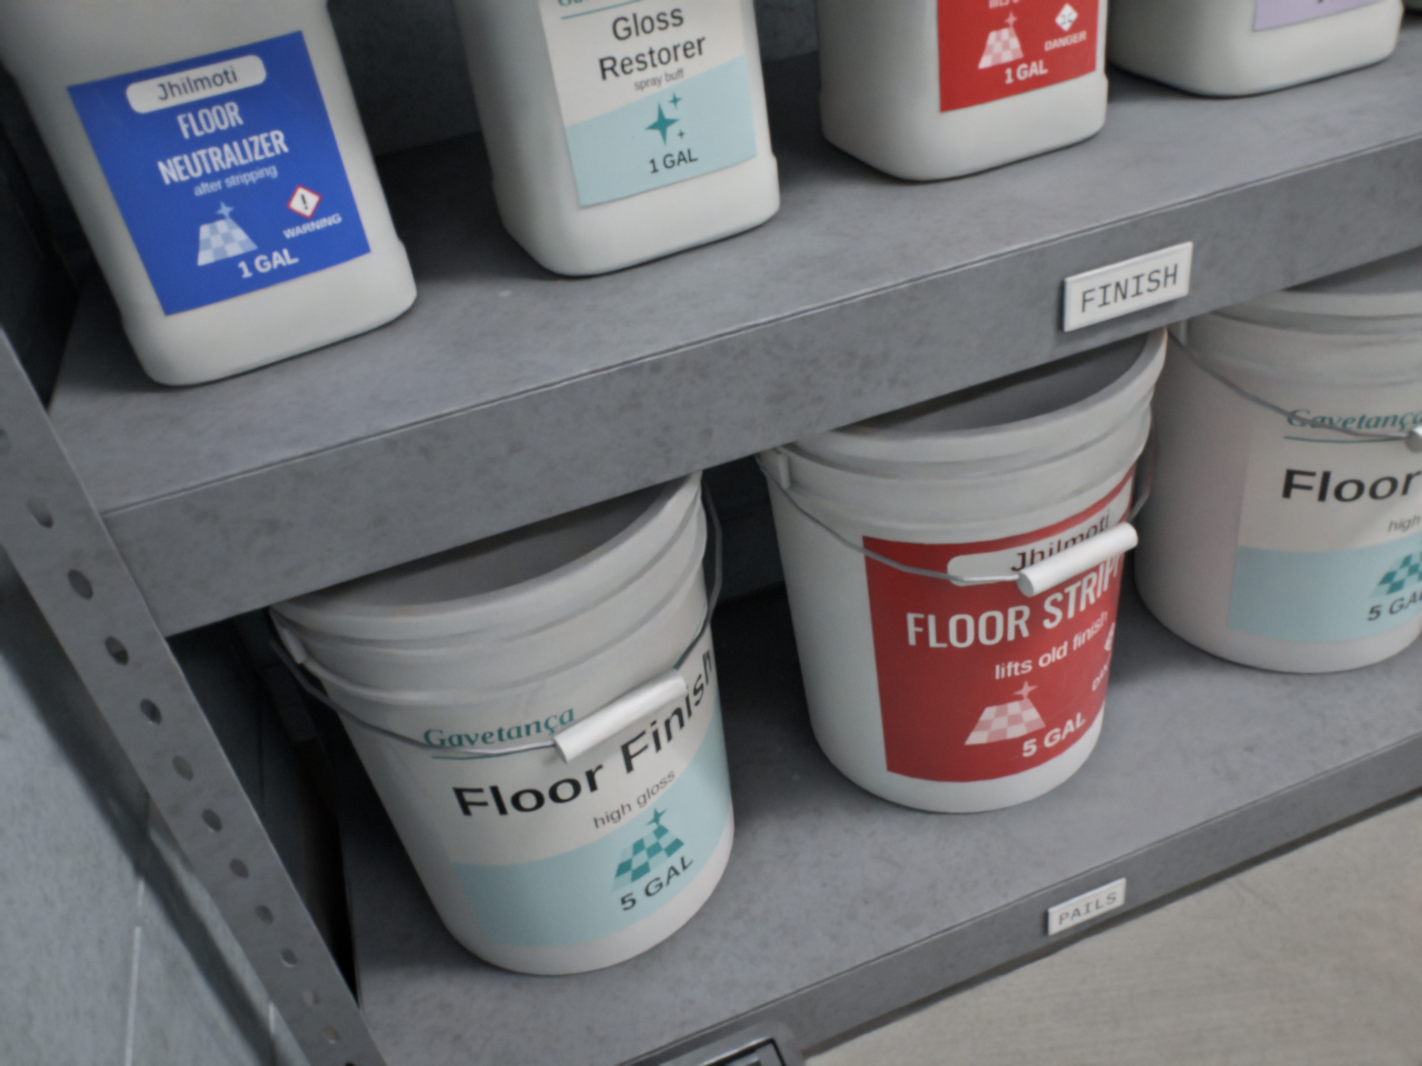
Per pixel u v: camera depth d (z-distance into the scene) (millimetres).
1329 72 733
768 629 1186
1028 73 665
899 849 944
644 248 637
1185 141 684
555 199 617
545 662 709
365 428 534
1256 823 950
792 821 982
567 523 723
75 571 514
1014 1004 931
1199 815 931
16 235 762
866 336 591
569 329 590
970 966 913
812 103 846
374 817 1051
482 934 881
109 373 625
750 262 628
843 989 871
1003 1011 927
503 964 899
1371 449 893
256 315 586
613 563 689
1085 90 685
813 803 995
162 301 568
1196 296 651
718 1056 758
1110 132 714
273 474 522
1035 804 962
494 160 675
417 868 892
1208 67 727
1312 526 944
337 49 568
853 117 713
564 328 592
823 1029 889
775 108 849
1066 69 673
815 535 853
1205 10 715
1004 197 653
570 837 800
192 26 518
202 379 592
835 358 591
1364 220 664
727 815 944
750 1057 759
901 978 890
